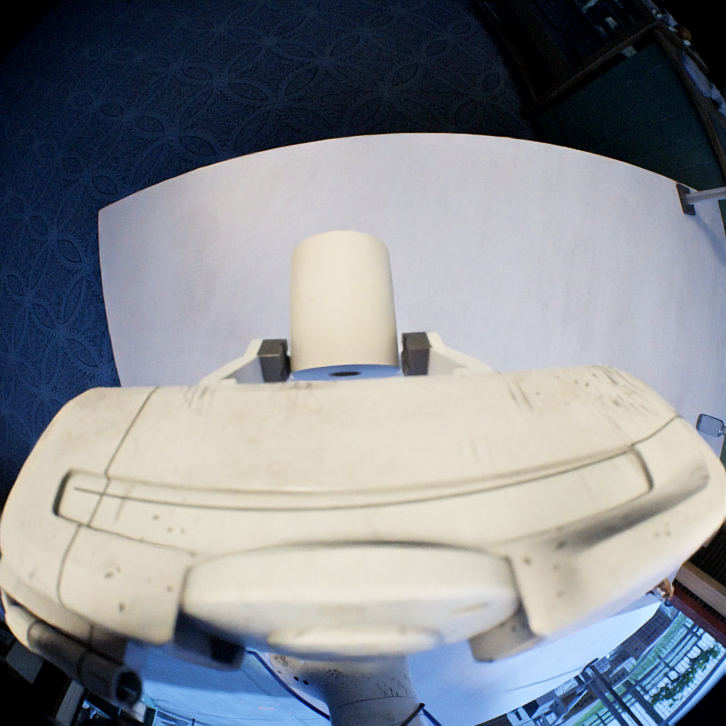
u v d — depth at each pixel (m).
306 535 0.052
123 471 0.058
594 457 0.061
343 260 0.129
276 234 0.277
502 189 0.300
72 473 0.056
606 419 0.069
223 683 1.375
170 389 0.086
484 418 0.073
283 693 1.453
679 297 0.371
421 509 0.056
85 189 0.899
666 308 0.366
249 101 0.967
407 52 1.010
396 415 0.076
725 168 0.333
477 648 0.051
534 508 0.053
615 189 0.323
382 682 0.240
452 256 0.303
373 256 0.135
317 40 0.945
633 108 0.565
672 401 0.398
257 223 0.273
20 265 0.873
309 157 0.269
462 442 0.067
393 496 0.059
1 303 0.869
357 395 0.082
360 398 0.081
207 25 0.826
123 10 0.638
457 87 1.070
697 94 0.281
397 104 1.055
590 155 0.310
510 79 1.090
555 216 0.314
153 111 0.895
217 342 0.283
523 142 0.296
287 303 0.288
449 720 0.493
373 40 0.978
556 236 0.317
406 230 0.293
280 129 1.012
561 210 0.314
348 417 0.075
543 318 0.328
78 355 1.006
